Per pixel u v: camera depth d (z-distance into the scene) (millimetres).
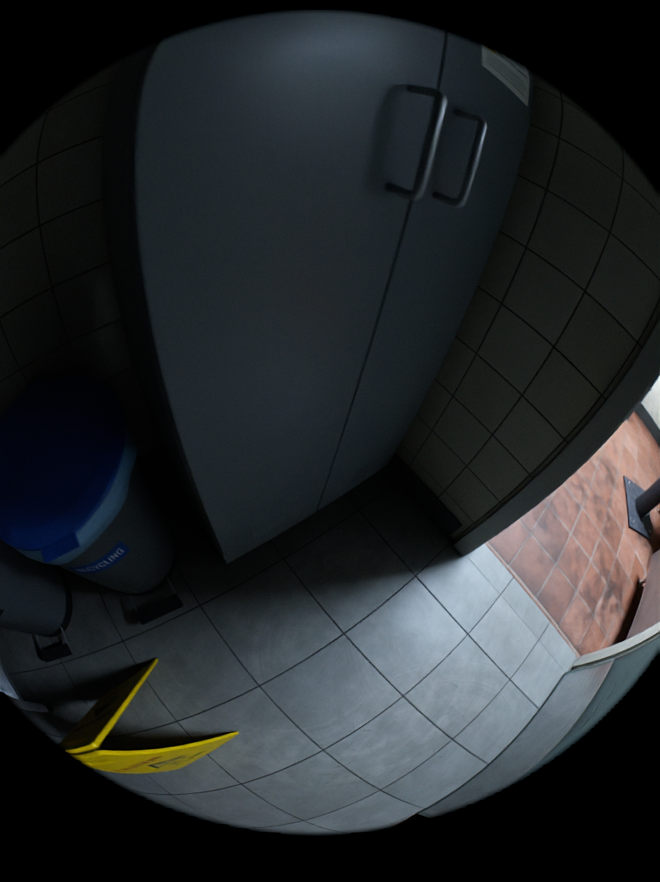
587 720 226
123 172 163
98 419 468
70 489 383
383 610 871
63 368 596
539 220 421
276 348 376
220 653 726
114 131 172
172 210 187
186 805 235
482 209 399
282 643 776
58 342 545
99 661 599
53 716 336
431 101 196
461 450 874
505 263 541
